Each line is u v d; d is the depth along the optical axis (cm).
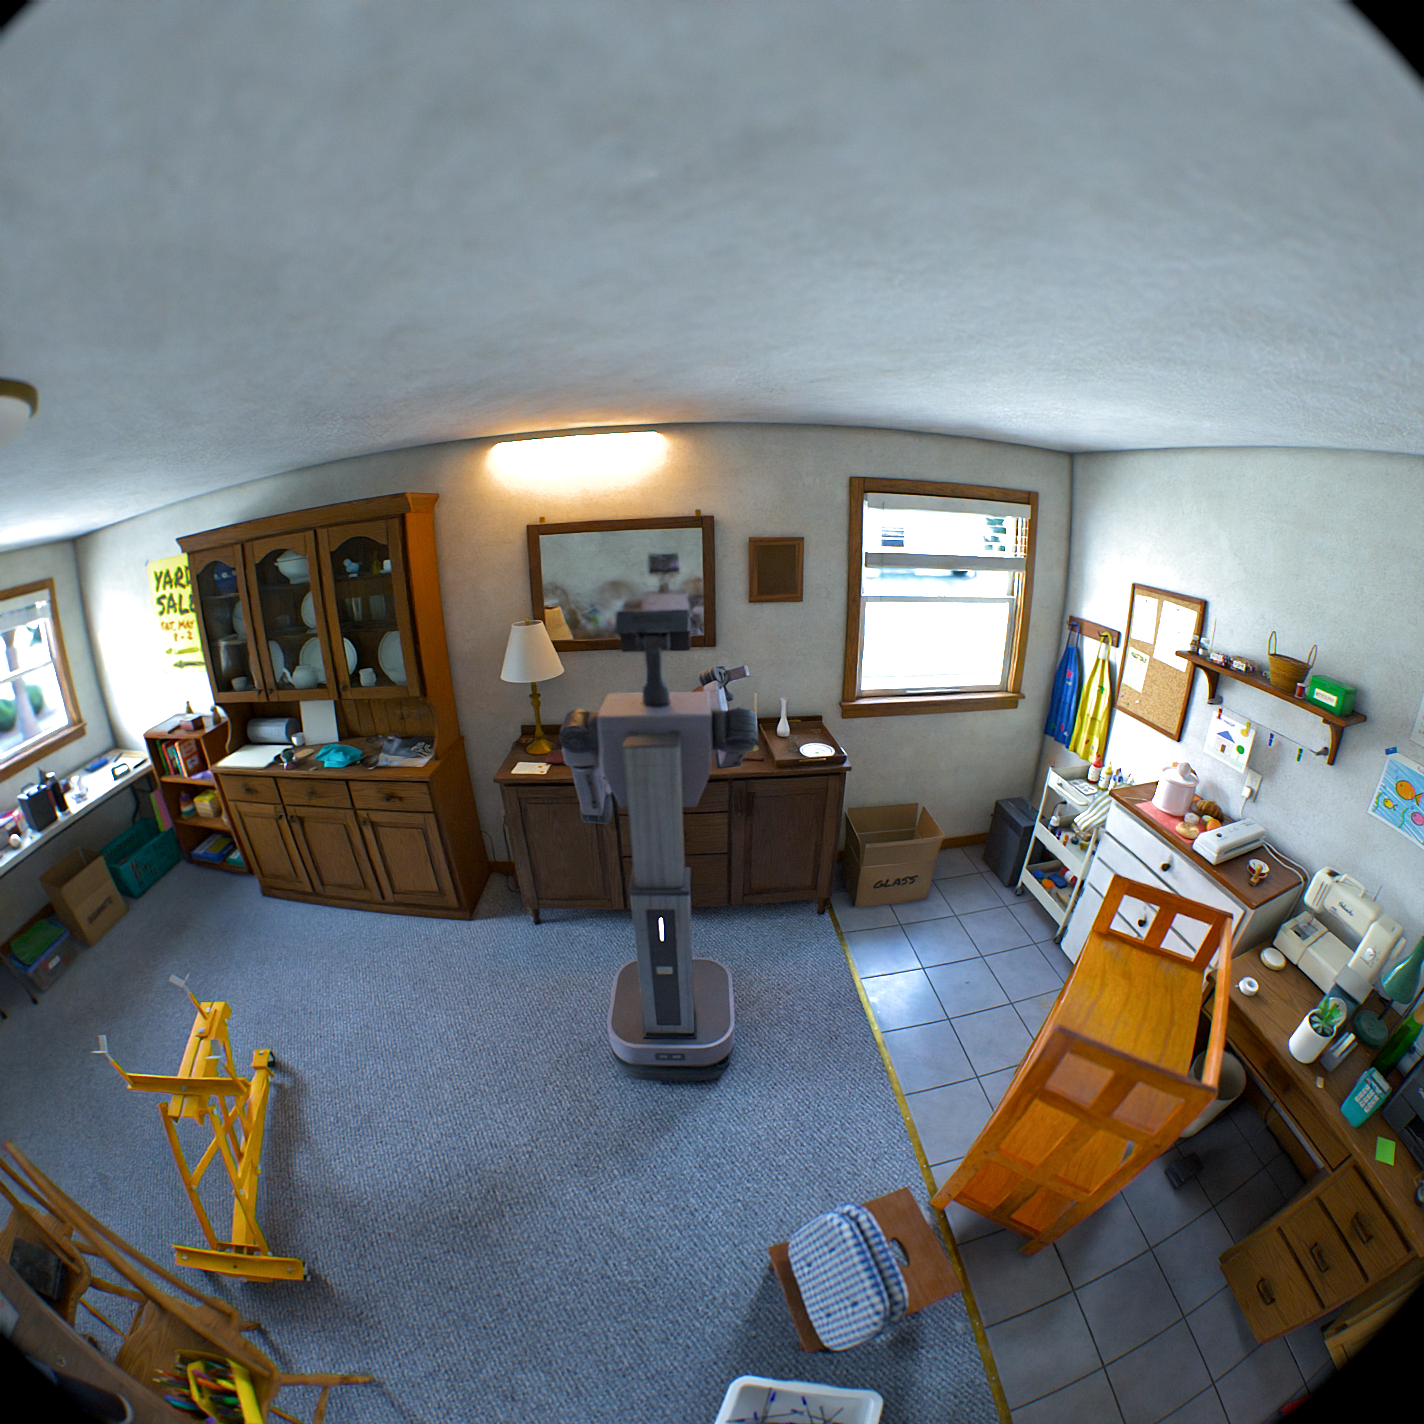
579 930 245.6
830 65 25.9
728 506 236.5
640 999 176.1
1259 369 61.7
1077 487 231.5
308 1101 134.0
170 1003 154.6
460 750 258.3
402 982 202.9
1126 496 196.4
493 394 147.6
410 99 25.9
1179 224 33.1
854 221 54.6
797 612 251.8
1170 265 42.9
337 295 62.1
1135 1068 64.7
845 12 19.1
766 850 234.4
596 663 255.8
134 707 252.0
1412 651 63.9
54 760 199.5
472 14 17.6
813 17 20.2
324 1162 112.0
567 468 228.8
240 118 19.2
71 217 16.6
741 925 248.1
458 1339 65.4
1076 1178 75.6
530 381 137.9
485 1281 86.0
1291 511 108.0
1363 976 57.6
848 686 261.9
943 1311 71.2
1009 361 106.2
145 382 64.6
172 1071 122.1
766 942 235.8
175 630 239.2
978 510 234.6
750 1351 69.2
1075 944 186.0
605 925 249.5
